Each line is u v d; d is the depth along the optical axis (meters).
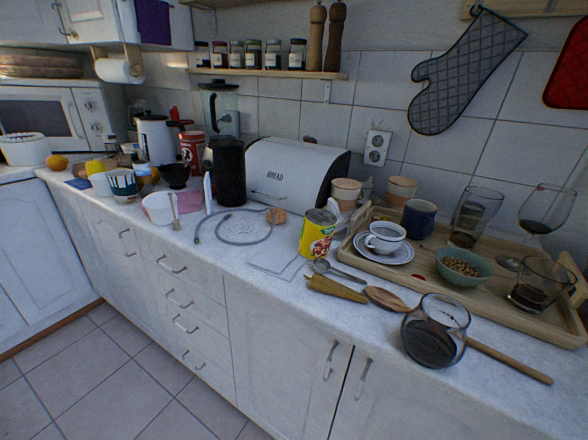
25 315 1.219
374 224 0.640
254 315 0.651
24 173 1.048
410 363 0.401
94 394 1.142
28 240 1.147
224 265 0.582
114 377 1.211
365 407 0.553
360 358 0.499
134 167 0.807
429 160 0.817
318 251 0.593
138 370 1.245
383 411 0.527
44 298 1.267
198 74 1.177
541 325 0.432
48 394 1.130
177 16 1.027
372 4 0.740
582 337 0.413
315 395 0.642
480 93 0.687
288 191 0.805
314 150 0.860
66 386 1.164
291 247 0.645
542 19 0.583
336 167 0.794
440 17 0.674
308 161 0.808
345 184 0.756
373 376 0.499
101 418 1.063
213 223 0.742
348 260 0.591
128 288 1.106
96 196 0.865
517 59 0.625
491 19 0.594
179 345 1.047
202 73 1.021
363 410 0.561
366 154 0.881
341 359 0.531
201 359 0.978
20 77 1.142
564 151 0.645
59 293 1.318
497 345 0.429
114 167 1.069
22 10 0.986
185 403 1.129
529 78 0.627
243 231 0.712
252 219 0.774
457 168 0.785
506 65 0.639
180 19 1.041
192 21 1.089
